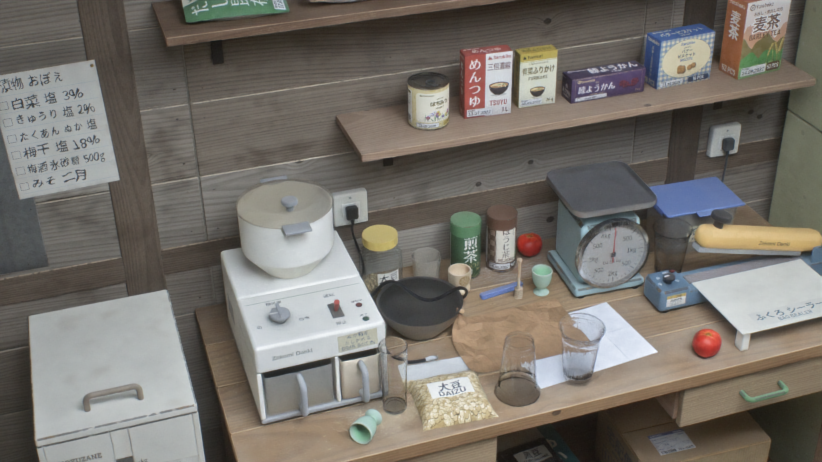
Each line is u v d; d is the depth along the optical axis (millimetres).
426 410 2256
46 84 2249
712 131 2857
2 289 2437
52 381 2171
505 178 2740
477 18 2502
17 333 2506
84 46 2241
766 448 2849
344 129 2432
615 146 2804
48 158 2325
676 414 2468
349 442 2210
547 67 2476
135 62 2294
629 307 2595
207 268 2587
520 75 2466
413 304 2579
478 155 2681
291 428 2248
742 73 2622
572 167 2673
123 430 2084
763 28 2586
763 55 2626
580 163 2794
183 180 2457
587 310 2584
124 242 2479
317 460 2167
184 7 2143
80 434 2052
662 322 2542
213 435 2828
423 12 2211
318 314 2245
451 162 2666
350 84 2477
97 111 2311
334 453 2183
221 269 2599
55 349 2259
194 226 2521
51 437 2035
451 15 2477
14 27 2179
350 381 2271
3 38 2182
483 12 2500
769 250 2615
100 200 2414
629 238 2579
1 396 2570
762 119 2920
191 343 2671
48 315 2362
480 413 2260
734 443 2825
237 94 2400
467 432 2235
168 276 2563
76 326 2326
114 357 2234
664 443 2827
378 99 2518
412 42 2478
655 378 2369
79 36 2234
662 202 2749
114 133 2348
